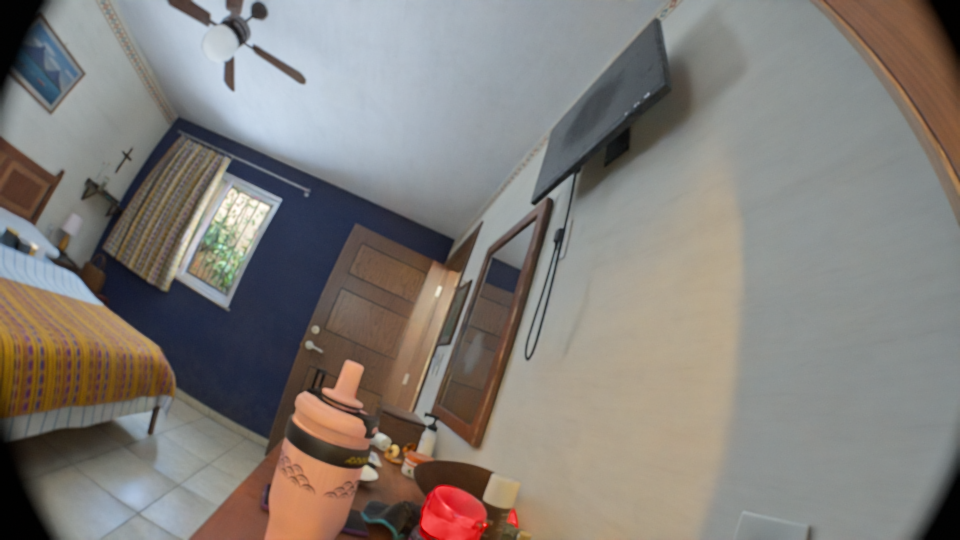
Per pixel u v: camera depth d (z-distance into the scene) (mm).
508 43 1179
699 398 315
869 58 102
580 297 680
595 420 467
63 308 724
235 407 2052
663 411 356
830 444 150
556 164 877
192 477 1082
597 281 644
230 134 2462
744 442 233
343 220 2798
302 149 2409
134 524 536
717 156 428
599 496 372
